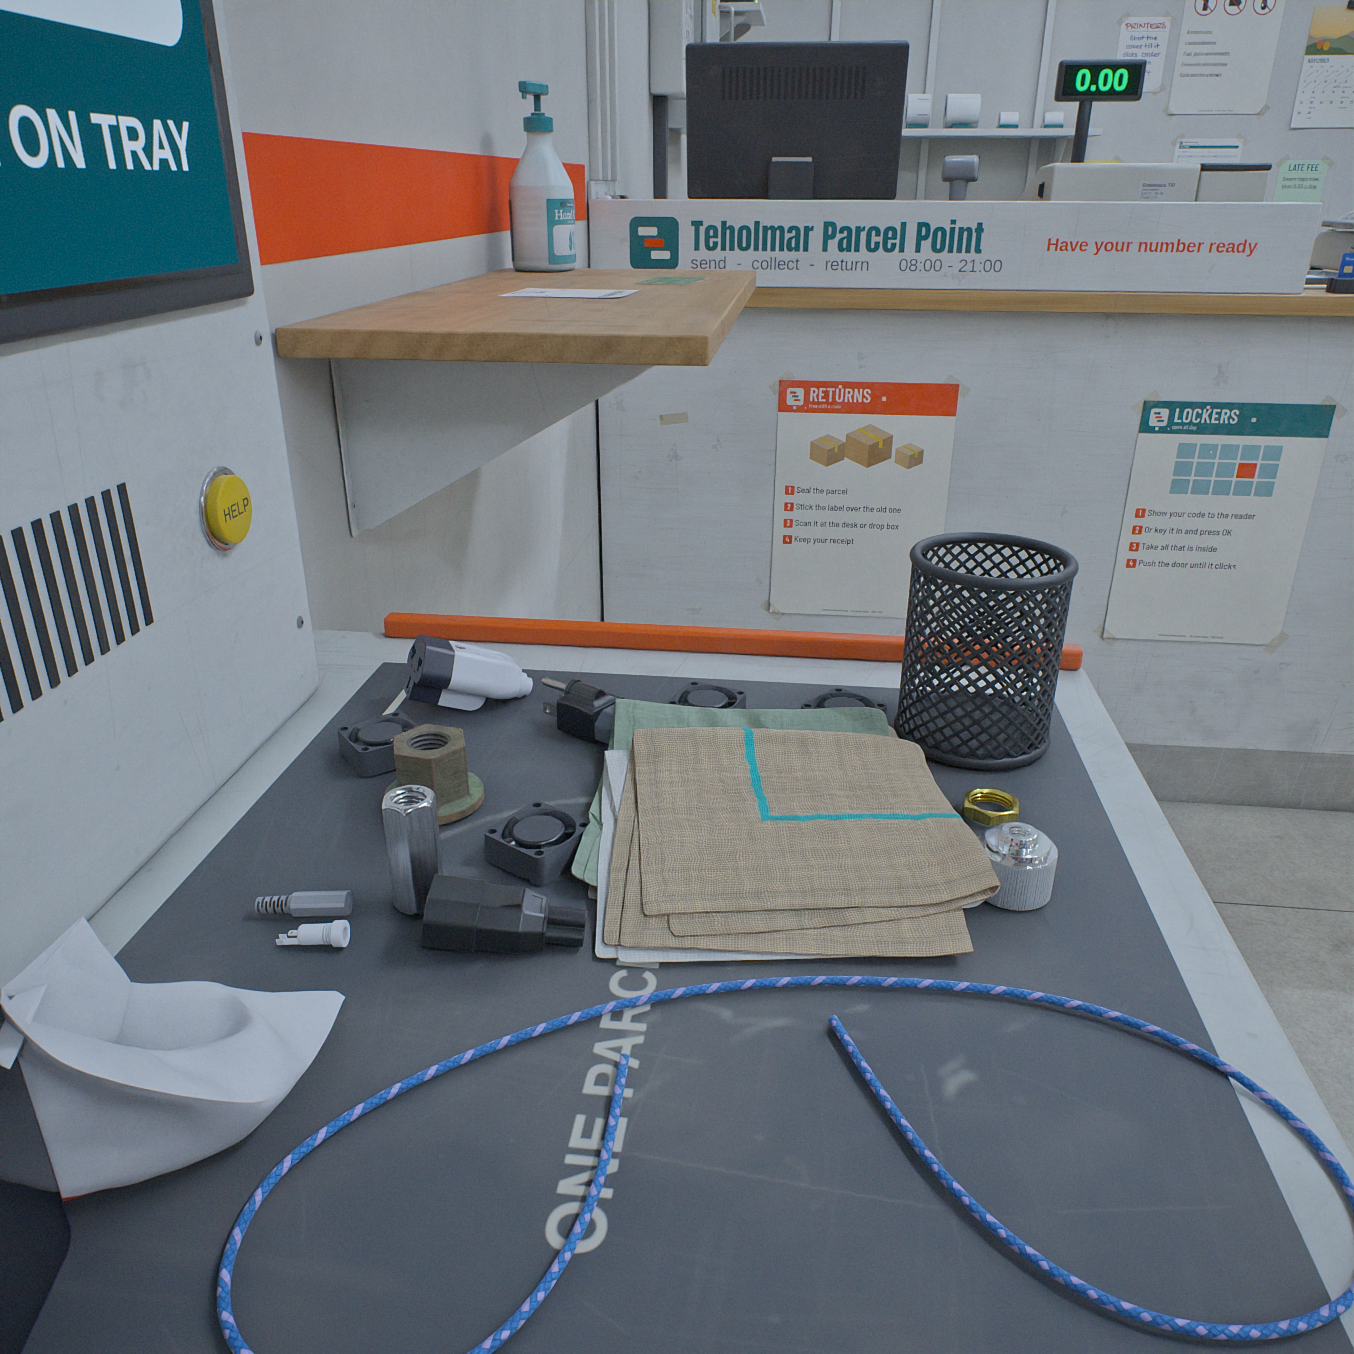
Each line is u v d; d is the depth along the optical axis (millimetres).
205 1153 319
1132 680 2006
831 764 515
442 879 419
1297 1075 364
